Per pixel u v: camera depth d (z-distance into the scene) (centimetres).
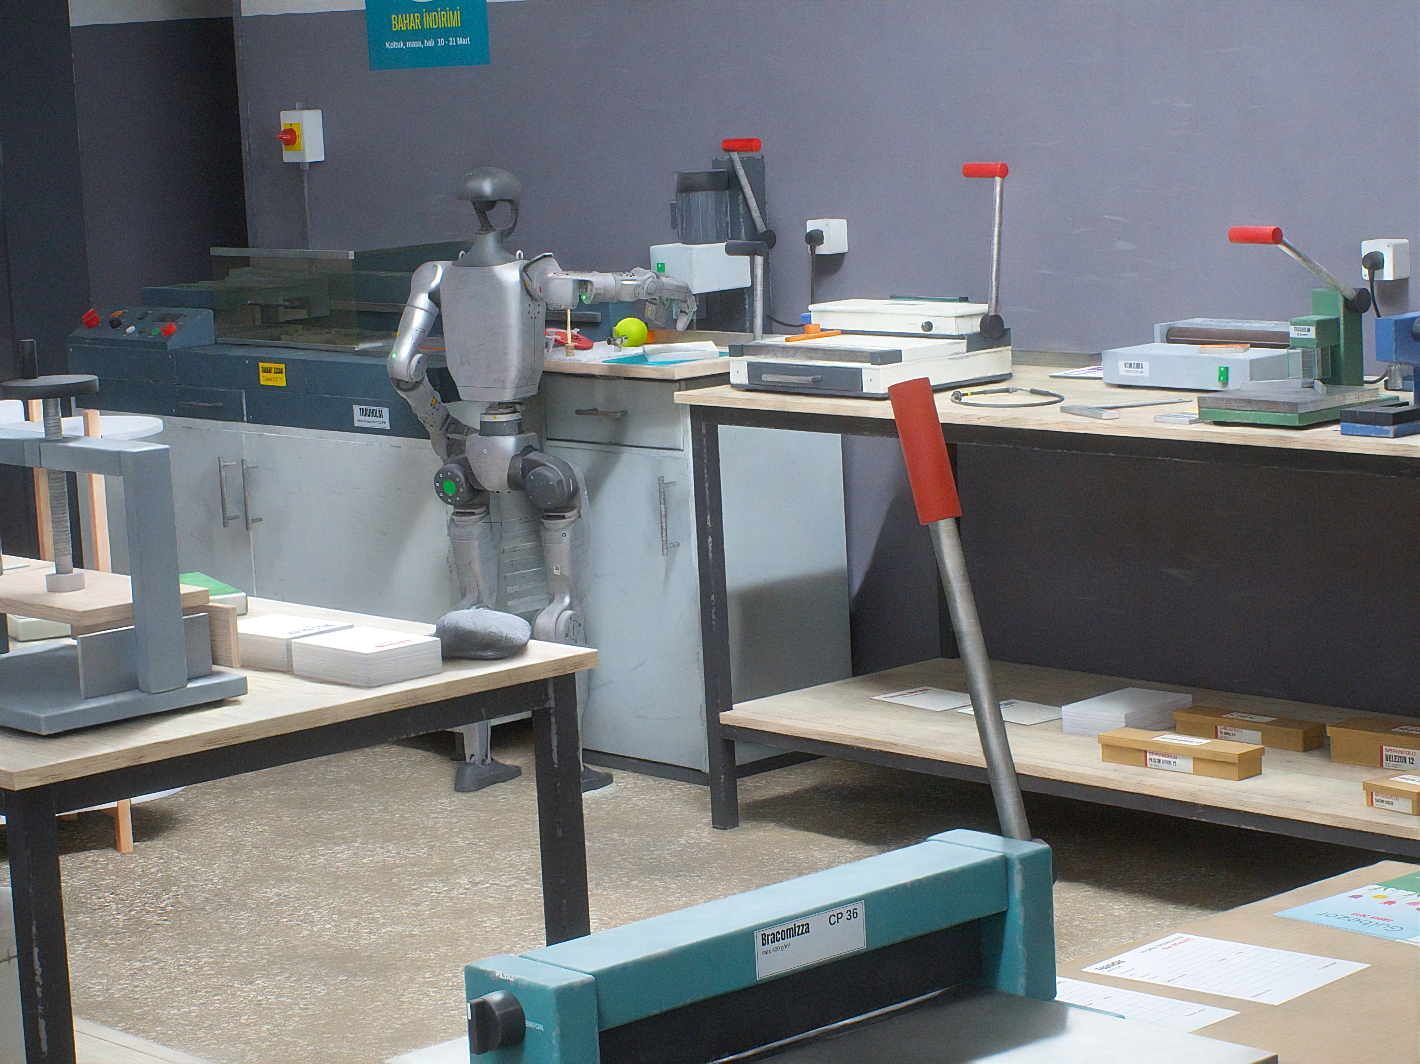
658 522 768.1
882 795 751.4
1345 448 595.4
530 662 423.4
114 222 1065.2
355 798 775.3
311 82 924.3
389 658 414.6
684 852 711.0
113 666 400.9
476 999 248.6
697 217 783.0
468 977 253.4
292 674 423.8
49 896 383.4
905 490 784.7
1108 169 728.9
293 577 842.9
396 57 896.6
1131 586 739.8
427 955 644.1
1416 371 606.6
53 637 457.3
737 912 264.0
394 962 640.5
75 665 420.1
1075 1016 271.7
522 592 812.5
